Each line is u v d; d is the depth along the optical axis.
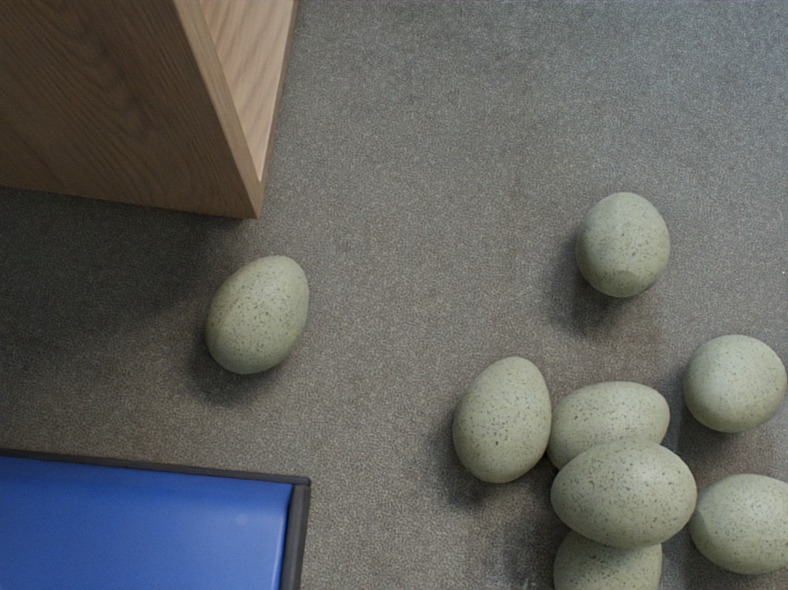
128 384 0.498
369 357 0.511
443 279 0.525
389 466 0.496
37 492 0.426
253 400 0.500
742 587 0.492
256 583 0.414
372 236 0.529
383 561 0.483
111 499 0.427
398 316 0.518
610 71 0.567
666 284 0.534
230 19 0.473
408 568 0.483
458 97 0.556
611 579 0.433
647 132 0.558
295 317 0.465
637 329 0.526
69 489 0.429
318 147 0.541
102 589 0.406
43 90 0.328
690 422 0.514
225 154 0.371
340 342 0.512
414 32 0.565
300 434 0.497
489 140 0.550
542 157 0.549
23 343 0.499
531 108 0.557
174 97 0.319
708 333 0.528
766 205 0.551
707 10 0.583
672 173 0.552
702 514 0.460
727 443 0.512
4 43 0.293
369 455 0.497
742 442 0.513
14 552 0.411
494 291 0.526
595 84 0.564
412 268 0.526
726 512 0.451
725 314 0.532
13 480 0.430
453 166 0.544
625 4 0.580
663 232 0.482
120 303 0.509
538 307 0.525
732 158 0.558
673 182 0.551
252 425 0.497
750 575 0.494
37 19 0.273
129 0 0.254
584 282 0.531
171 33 0.270
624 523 0.401
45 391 0.494
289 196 0.532
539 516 0.495
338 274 0.522
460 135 0.549
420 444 0.500
